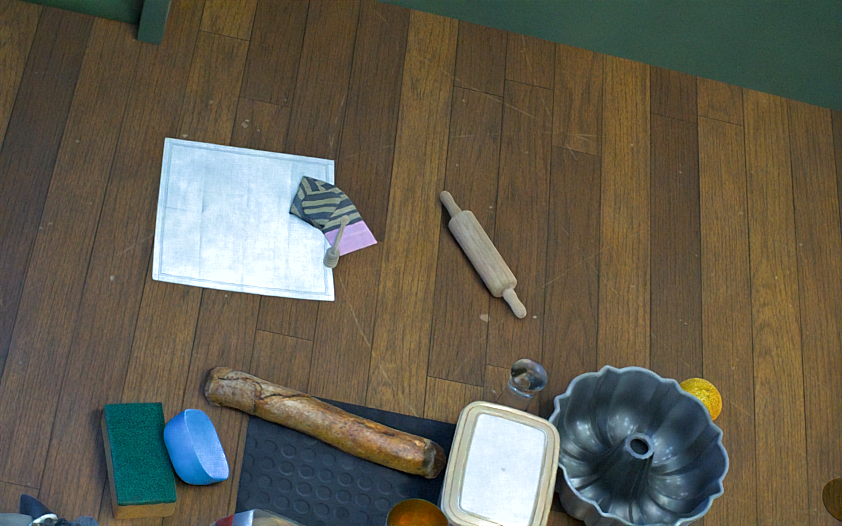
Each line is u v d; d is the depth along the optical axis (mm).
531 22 3078
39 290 2575
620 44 3103
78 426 2466
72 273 2605
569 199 2914
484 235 2777
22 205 2651
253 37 2950
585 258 2853
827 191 3068
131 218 2686
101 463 2442
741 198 3008
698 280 2883
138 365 2545
